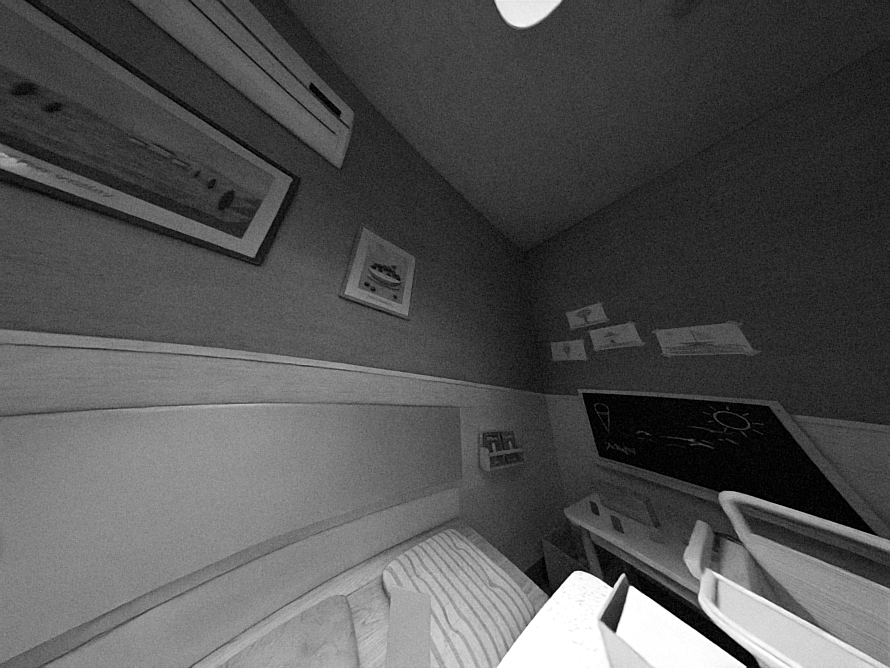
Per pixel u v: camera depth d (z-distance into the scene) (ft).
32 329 1.815
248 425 2.119
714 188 5.398
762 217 4.790
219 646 1.872
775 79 4.912
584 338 6.407
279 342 2.590
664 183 6.114
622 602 1.103
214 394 2.156
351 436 2.647
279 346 2.580
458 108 4.979
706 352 4.687
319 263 3.173
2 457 1.572
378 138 4.871
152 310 2.099
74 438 1.675
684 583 2.771
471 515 3.737
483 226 7.365
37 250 1.922
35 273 1.887
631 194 6.625
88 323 1.921
